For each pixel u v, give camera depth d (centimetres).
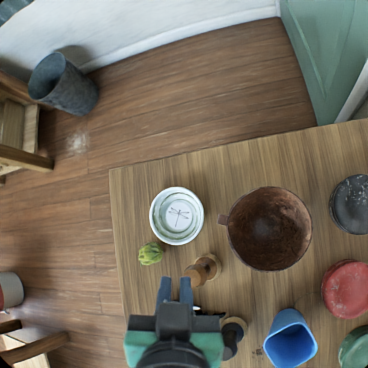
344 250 37.1
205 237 44.2
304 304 37.6
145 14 127.9
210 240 43.9
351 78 63.3
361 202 33.7
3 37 112.9
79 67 162.6
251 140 44.4
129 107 153.7
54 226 158.3
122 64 161.2
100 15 121.9
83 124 162.8
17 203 173.1
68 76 131.4
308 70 110.7
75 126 164.8
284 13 119.7
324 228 38.6
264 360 37.7
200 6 126.8
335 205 34.9
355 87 59.5
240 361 38.8
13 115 153.9
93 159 155.9
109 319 137.3
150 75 152.9
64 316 147.0
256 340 38.8
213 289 42.4
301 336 34.2
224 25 142.0
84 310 143.1
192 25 140.8
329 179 39.5
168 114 145.0
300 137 41.9
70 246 152.2
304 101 123.5
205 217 44.8
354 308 31.5
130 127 151.2
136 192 49.4
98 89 163.8
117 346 133.3
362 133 38.6
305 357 28.2
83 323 142.1
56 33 126.5
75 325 143.6
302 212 34.8
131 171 50.4
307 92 123.6
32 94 136.2
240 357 39.0
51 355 146.8
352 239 36.9
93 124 160.2
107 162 152.4
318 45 85.0
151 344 17.8
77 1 107.5
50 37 128.2
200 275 33.7
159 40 149.6
